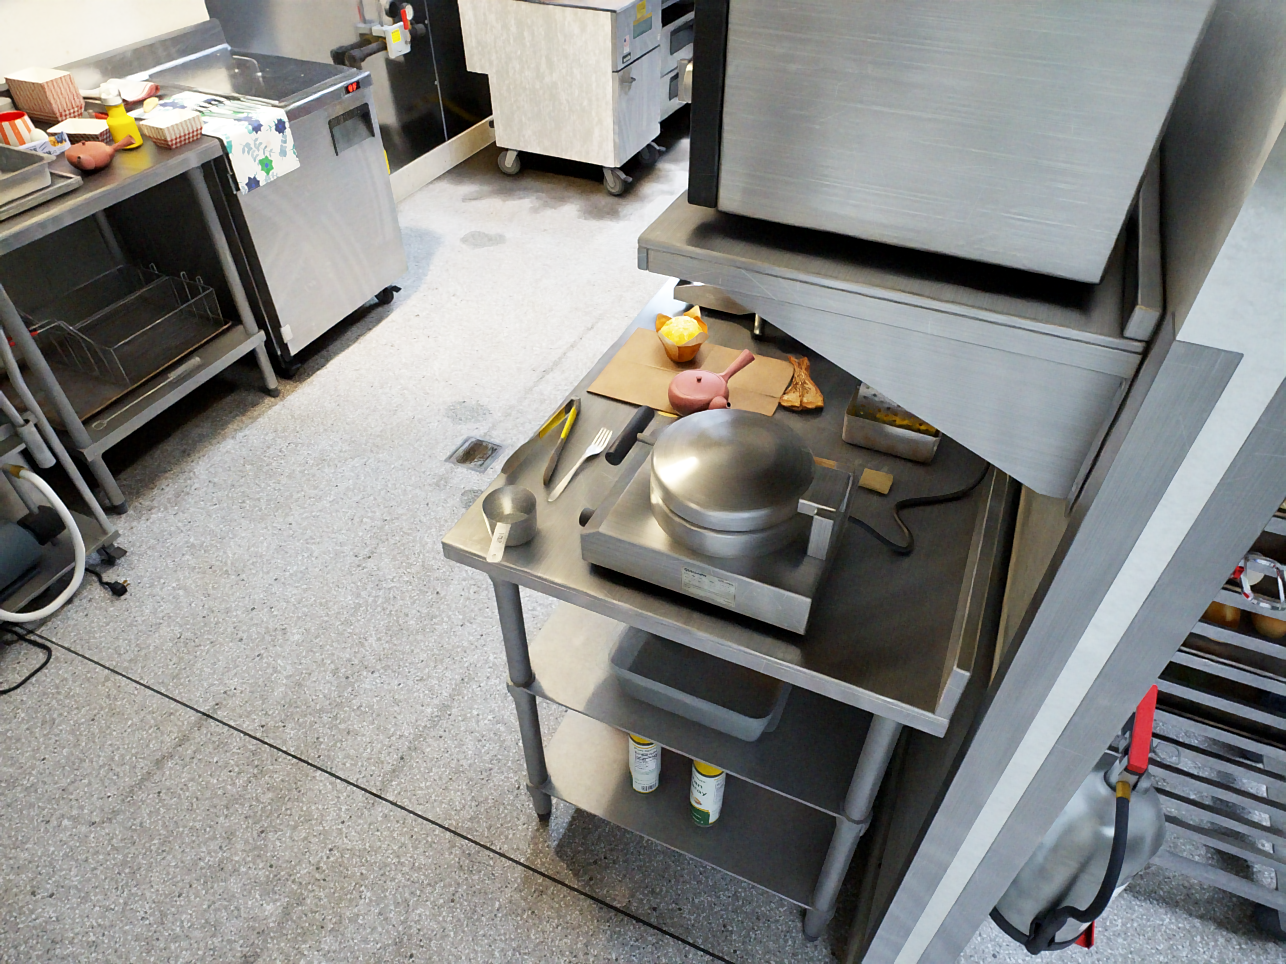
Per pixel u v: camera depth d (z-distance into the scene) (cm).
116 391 259.9
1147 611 76.3
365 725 204.9
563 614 162.7
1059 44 62.1
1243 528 67.4
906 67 67.2
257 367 317.6
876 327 79.7
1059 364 74.6
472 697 211.1
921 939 133.2
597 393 152.7
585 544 118.1
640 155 460.8
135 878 177.5
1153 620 76.6
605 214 419.1
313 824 186.5
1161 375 62.5
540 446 142.1
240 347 280.5
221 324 288.5
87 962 165.4
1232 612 138.0
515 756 199.1
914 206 73.8
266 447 282.8
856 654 110.8
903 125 70.0
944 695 101.0
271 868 179.2
